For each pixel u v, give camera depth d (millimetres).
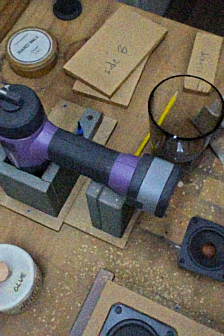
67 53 708
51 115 646
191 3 1930
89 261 562
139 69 678
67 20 738
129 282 550
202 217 586
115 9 748
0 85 683
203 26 1872
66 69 666
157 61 699
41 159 479
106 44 685
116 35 692
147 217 587
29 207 584
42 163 491
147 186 409
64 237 576
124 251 567
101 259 563
